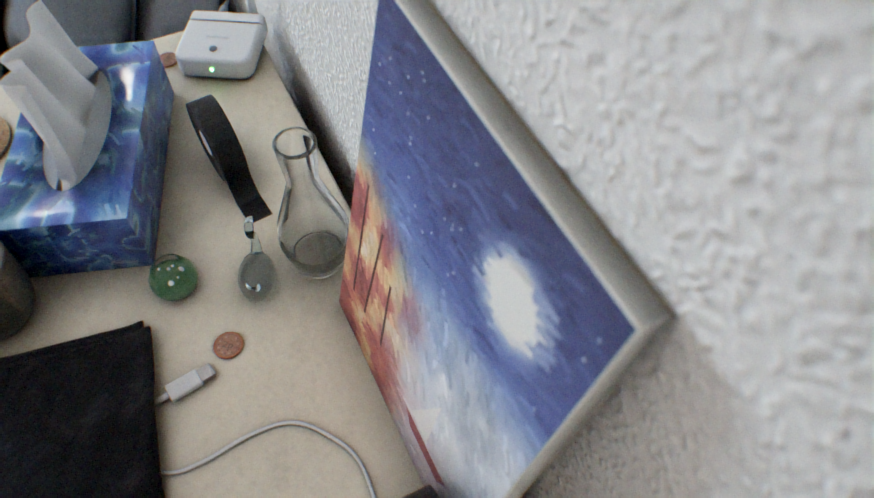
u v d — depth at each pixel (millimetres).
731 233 210
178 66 797
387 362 524
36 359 571
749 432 238
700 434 269
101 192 590
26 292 577
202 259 640
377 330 527
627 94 234
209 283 625
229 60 760
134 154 616
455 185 346
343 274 575
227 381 569
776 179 185
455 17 342
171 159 713
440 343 417
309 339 592
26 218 573
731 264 215
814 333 193
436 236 383
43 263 611
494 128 302
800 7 159
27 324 599
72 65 661
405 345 476
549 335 300
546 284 292
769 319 208
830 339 188
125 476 514
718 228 215
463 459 430
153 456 519
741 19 177
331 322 602
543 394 318
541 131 300
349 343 590
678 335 258
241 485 520
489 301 344
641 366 293
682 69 204
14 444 529
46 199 585
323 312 608
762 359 218
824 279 182
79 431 533
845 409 192
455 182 345
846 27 151
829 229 175
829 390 195
